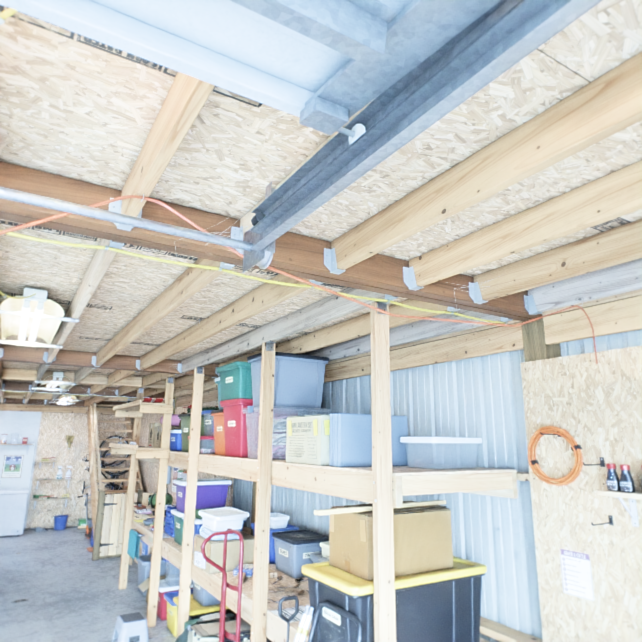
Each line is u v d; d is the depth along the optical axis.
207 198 1.769
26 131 1.393
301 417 3.238
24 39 1.070
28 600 6.047
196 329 3.668
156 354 4.626
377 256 2.252
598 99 1.150
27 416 10.955
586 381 2.526
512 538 2.947
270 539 4.502
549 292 2.652
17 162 1.551
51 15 0.726
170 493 8.418
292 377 3.903
